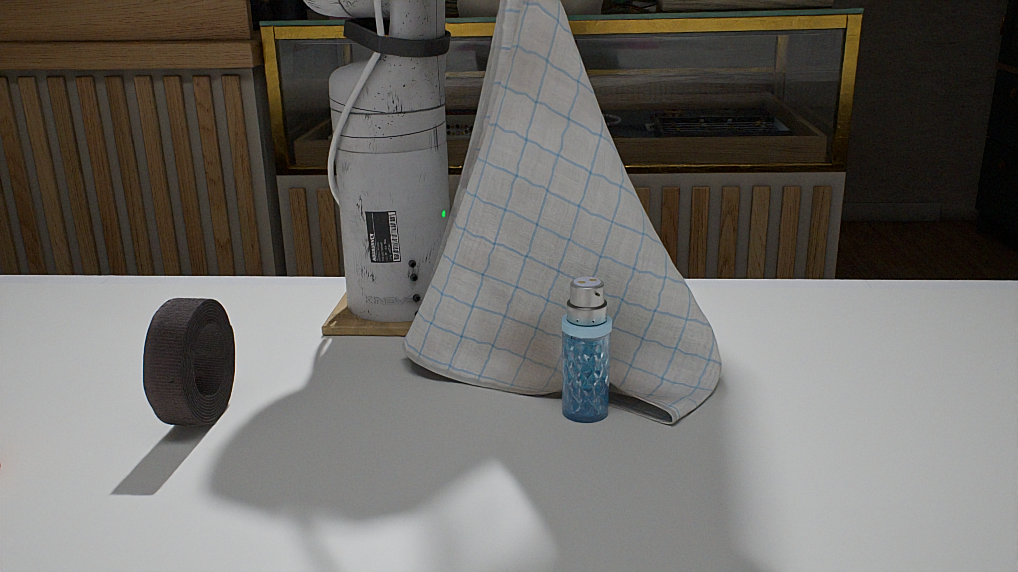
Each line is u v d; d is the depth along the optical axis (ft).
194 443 1.986
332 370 2.312
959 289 2.737
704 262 5.083
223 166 5.158
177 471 1.880
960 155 11.737
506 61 2.066
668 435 1.967
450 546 1.620
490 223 2.118
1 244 5.381
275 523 1.700
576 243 2.089
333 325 2.515
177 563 1.598
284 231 5.259
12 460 1.941
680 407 2.024
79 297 2.855
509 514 1.707
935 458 1.859
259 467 1.886
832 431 1.968
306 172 5.131
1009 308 2.590
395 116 2.341
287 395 2.188
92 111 5.071
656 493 1.761
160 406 1.936
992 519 1.664
